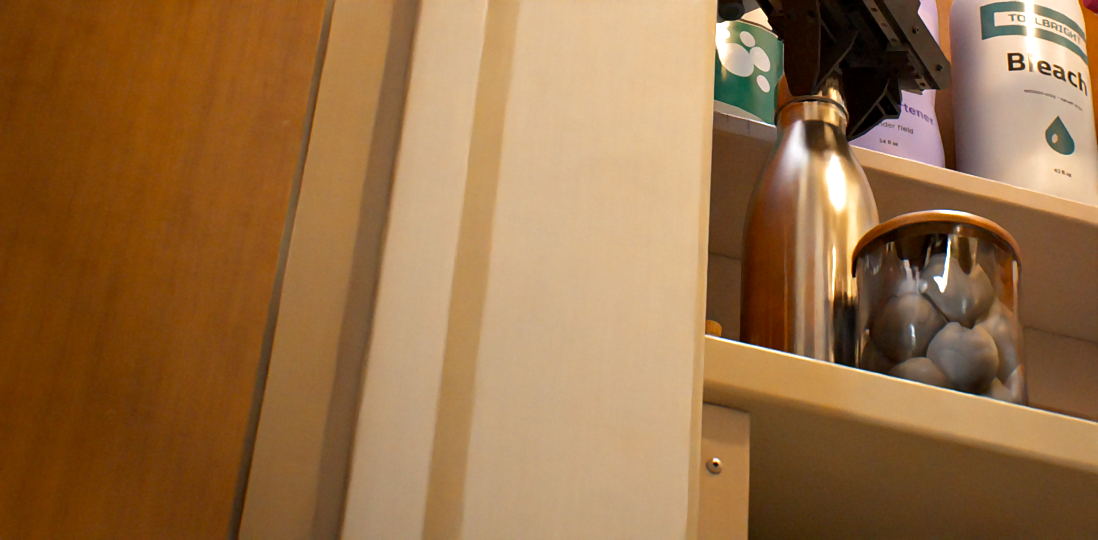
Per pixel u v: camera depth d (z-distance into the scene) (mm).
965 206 1530
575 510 971
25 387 873
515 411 992
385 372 969
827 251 1319
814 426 1135
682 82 1145
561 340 1023
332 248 1012
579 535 965
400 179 1034
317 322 986
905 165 1517
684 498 994
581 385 1012
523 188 1069
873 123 1469
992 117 1627
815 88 1417
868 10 1442
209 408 895
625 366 1026
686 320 1054
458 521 949
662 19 1167
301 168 1039
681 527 984
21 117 949
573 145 1096
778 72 1588
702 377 1044
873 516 1195
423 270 1008
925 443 1144
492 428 983
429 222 1025
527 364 1009
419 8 1103
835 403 1130
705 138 1134
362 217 1028
